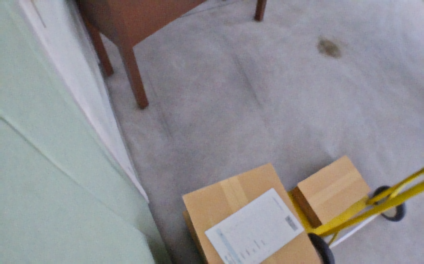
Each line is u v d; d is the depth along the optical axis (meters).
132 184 1.027
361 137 1.508
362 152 1.462
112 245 0.399
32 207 0.206
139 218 0.819
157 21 1.191
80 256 0.260
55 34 0.605
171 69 1.696
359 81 1.709
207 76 1.677
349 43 1.881
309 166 1.416
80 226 0.302
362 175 1.396
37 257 0.177
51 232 0.221
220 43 1.816
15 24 0.312
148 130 1.489
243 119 1.540
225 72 1.696
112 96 1.589
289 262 0.653
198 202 0.725
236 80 1.669
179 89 1.625
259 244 0.673
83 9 1.192
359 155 1.453
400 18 2.096
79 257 0.256
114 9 0.962
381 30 1.988
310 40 1.869
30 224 0.190
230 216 0.707
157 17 1.174
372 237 1.235
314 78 1.701
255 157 1.433
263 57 1.768
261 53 1.785
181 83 1.646
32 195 0.215
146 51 1.766
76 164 0.398
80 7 1.188
